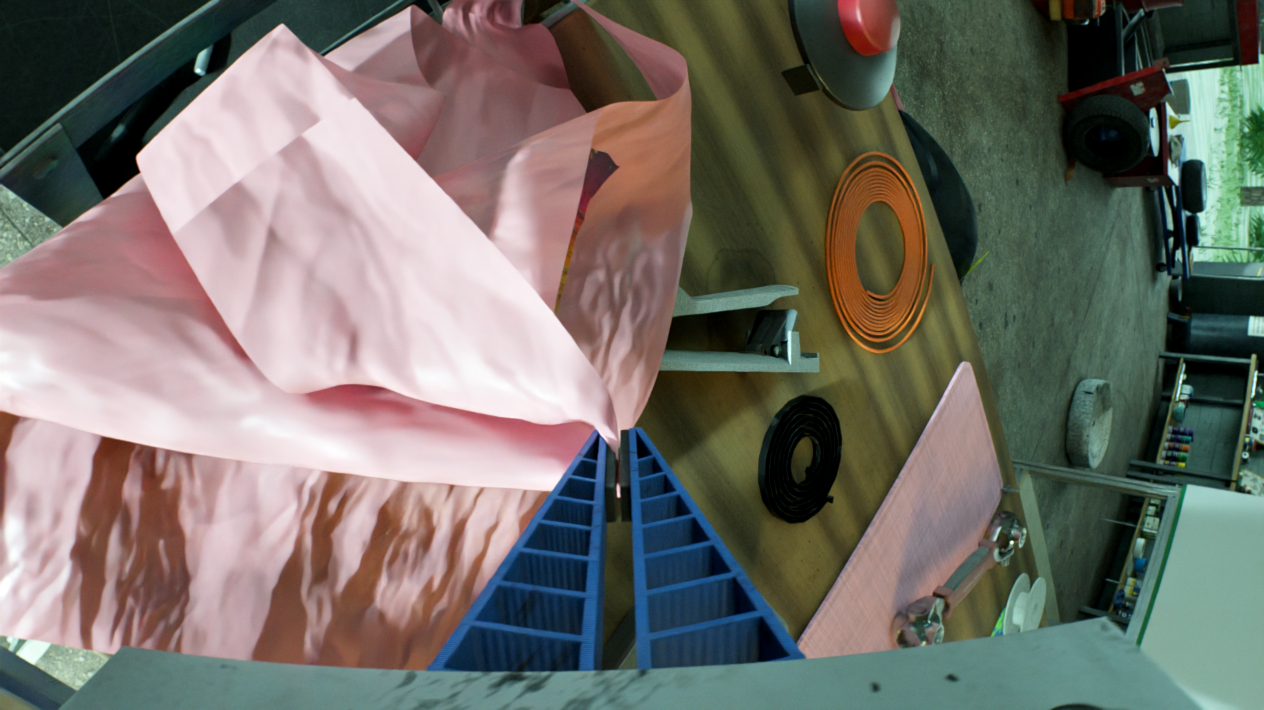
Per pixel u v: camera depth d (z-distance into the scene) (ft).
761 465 1.423
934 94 7.274
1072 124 9.956
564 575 0.317
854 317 1.601
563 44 1.039
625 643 1.158
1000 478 2.315
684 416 1.279
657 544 0.348
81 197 0.946
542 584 0.322
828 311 1.542
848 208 1.552
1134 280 14.633
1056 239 10.324
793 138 1.414
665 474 0.414
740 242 1.335
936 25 7.257
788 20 1.378
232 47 1.737
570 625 0.285
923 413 1.888
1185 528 6.319
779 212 1.403
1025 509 8.258
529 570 0.323
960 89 7.706
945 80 7.440
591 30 1.069
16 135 0.674
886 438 1.764
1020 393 9.665
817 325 1.519
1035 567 2.785
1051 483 11.227
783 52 1.374
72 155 0.711
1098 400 11.641
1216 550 5.933
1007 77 8.684
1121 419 14.727
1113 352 13.553
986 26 8.185
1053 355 10.597
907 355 1.797
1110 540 15.496
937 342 1.907
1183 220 15.030
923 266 1.816
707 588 0.288
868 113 1.592
